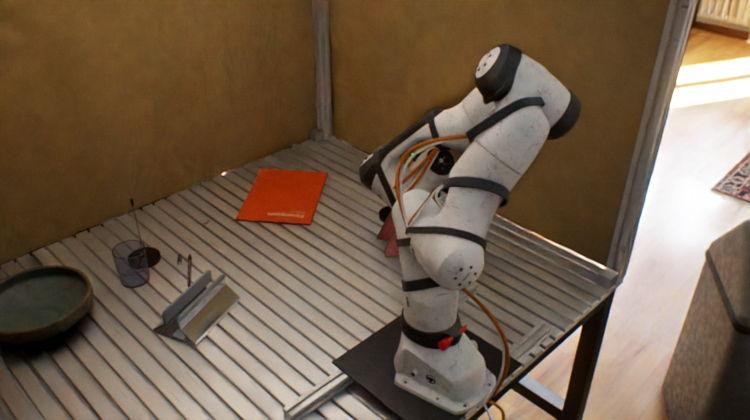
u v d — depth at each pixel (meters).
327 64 2.315
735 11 5.670
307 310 1.664
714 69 5.116
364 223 1.990
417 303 1.318
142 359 1.522
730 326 1.856
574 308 1.676
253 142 2.278
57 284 1.686
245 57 2.116
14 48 1.628
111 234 1.939
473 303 1.690
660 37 1.476
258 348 1.553
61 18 1.680
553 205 1.860
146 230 1.955
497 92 1.216
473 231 1.199
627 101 1.587
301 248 1.883
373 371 1.445
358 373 1.440
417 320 1.340
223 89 2.103
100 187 1.942
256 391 1.444
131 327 1.610
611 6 1.528
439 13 1.896
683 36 1.419
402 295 1.714
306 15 2.221
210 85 2.066
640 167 1.590
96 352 1.556
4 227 1.784
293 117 2.362
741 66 5.172
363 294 1.729
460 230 1.188
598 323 1.828
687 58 5.315
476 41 1.840
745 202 3.504
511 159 1.185
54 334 1.514
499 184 1.196
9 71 1.639
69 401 1.419
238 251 1.877
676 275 2.991
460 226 1.195
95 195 1.938
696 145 4.053
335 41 2.268
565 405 2.044
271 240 1.915
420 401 1.376
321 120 2.436
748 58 5.321
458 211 1.202
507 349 1.276
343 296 1.723
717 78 4.962
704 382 2.008
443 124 1.414
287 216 2.009
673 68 1.440
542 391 2.128
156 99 1.951
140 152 1.988
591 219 1.788
